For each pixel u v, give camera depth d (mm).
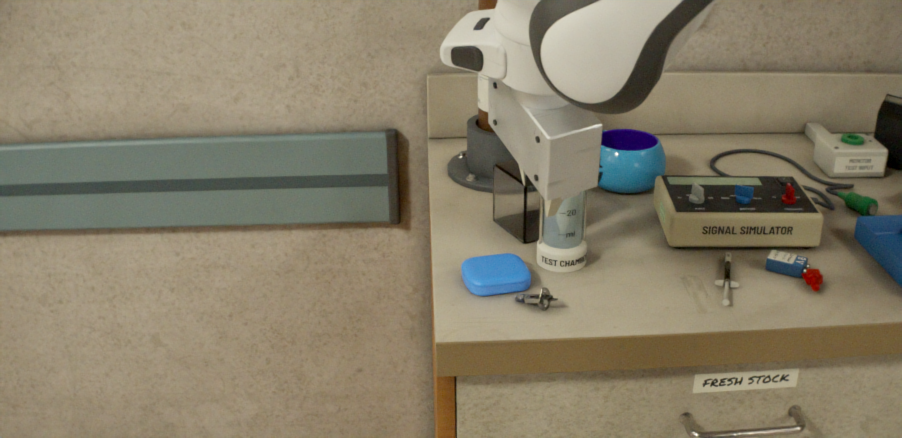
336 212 1529
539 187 849
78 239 1545
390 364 1677
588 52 640
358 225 1564
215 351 1648
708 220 1122
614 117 1491
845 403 1048
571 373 1006
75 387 1665
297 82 1460
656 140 1304
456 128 1483
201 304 1608
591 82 652
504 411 1021
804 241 1132
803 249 1143
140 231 1546
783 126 1512
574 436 1041
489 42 798
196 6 1401
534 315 1007
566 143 810
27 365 1641
